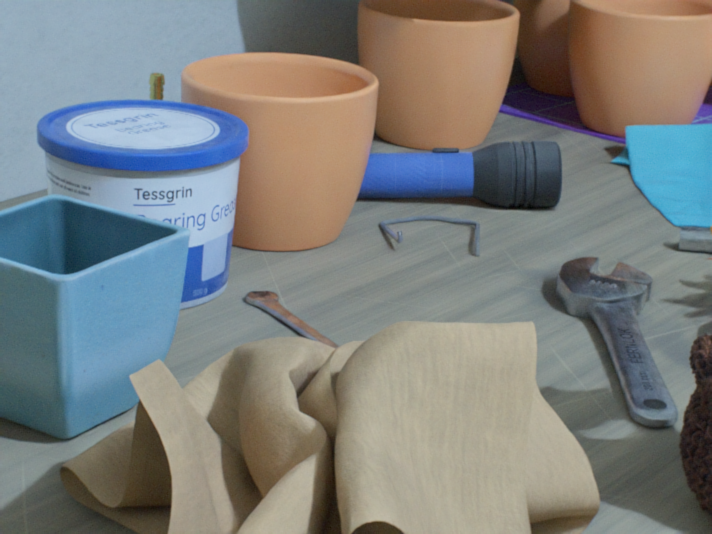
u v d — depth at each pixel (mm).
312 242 1040
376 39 1243
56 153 908
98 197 906
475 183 1130
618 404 850
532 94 1440
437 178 1128
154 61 1194
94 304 742
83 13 1127
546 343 921
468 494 672
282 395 692
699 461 718
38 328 739
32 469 750
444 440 677
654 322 959
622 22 1275
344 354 724
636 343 901
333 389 701
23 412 776
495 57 1242
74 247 827
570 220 1127
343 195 1033
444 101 1241
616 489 762
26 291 735
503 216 1128
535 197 1130
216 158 911
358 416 650
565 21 1399
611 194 1188
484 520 669
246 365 746
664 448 804
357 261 1029
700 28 1280
